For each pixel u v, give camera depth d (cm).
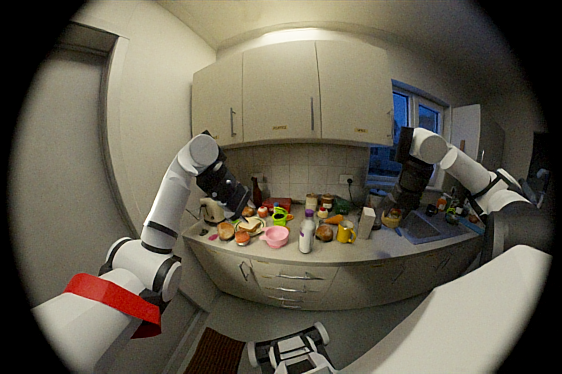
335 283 52.1
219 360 33.3
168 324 37.9
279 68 41.5
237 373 27.0
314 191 94.3
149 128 35.3
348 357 34.3
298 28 42.4
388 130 43.2
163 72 28.9
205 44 43.1
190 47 34.3
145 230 12.4
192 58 41.0
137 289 6.4
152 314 5.7
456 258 31.6
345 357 35.0
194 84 48.5
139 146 32.4
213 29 33.8
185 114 56.0
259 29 43.5
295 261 45.9
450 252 30.3
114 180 22.4
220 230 55.3
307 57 36.7
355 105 42.9
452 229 37.0
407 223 73.3
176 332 40.1
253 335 58.1
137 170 33.5
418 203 22.3
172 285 11.7
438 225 46.3
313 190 94.1
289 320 72.0
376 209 54.9
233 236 61.0
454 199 51.9
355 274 47.4
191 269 65.7
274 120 53.2
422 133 13.6
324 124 49.9
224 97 51.1
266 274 57.2
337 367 29.3
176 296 55.6
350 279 49.4
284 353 21.2
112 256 6.3
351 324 59.4
